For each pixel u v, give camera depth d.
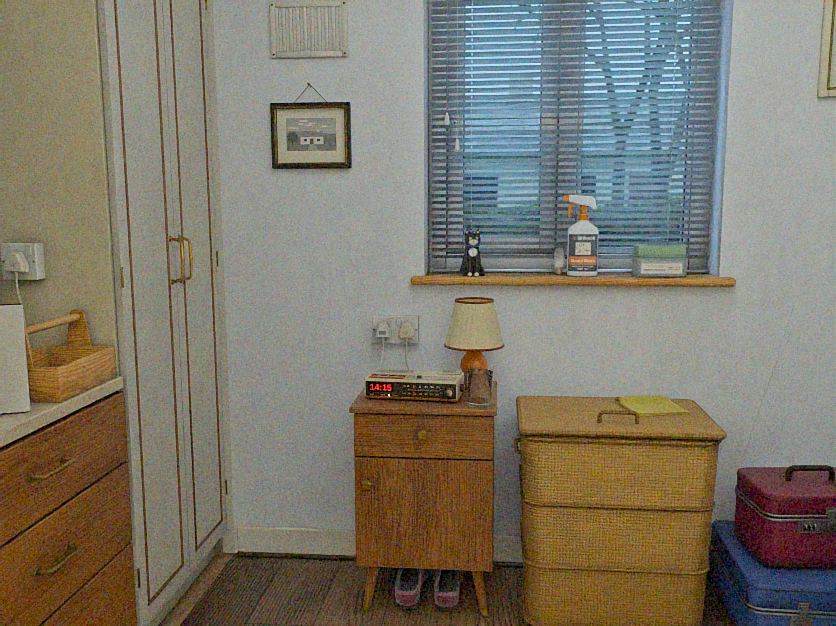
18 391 1.556
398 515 2.182
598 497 2.079
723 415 2.423
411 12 2.347
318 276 2.486
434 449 2.144
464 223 2.484
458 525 2.169
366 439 2.159
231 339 2.543
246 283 2.512
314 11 2.365
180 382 2.228
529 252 2.566
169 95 2.139
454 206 2.567
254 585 2.420
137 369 1.955
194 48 2.310
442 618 2.223
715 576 2.351
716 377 2.409
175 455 2.200
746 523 2.201
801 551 2.083
